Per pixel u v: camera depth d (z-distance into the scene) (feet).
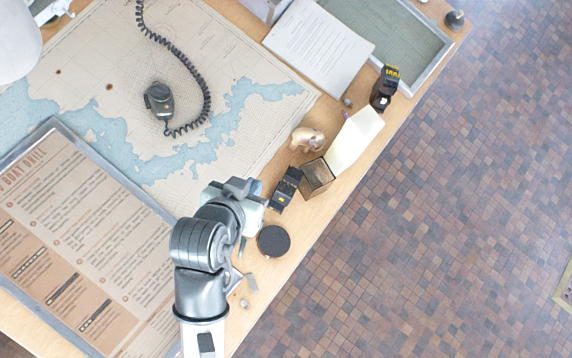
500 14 10.045
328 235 7.860
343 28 4.614
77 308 3.500
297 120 4.343
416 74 4.837
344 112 4.489
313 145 4.282
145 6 4.181
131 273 3.655
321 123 4.430
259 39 4.444
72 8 4.012
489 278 8.537
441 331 8.045
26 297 3.407
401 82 4.712
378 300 7.852
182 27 4.234
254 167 4.134
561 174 9.539
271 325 7.276
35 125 3.713
